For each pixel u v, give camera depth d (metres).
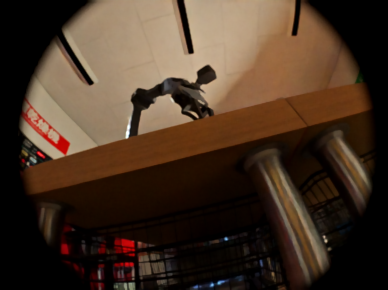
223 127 0.332
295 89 2.662
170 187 0.394
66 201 0.365
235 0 1.533
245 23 1.740
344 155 0.293
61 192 0.327
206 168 0.352
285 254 0.237
